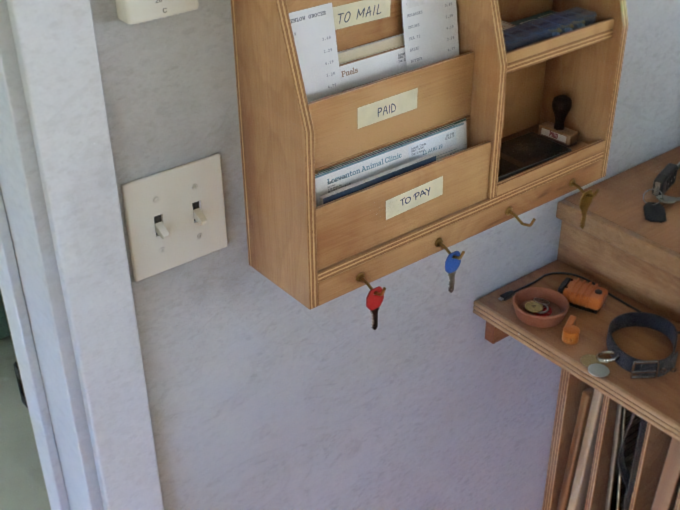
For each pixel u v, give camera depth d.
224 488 1.259
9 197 0.961
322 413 1.322
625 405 1.257
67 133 0.891
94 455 1.088
